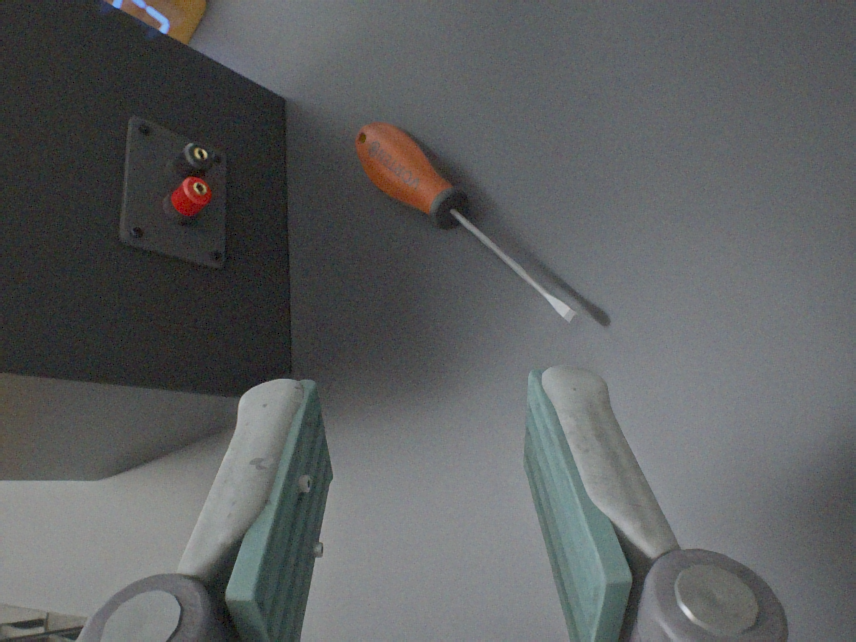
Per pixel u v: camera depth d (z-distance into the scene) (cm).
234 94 33.6
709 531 15.5
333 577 25.6
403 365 24.8
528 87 22.7
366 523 24.7
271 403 9.8
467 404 22.0
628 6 20.1
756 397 15.3
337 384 27.8
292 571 8.6
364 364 26.6
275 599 7.7
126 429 31.6
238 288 29.8
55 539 52.6
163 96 30.0
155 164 28.1
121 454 38.0
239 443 9.2
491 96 24.0
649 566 7.3
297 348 30.7
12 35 25.3
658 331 17.4
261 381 29.1
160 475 39.7
